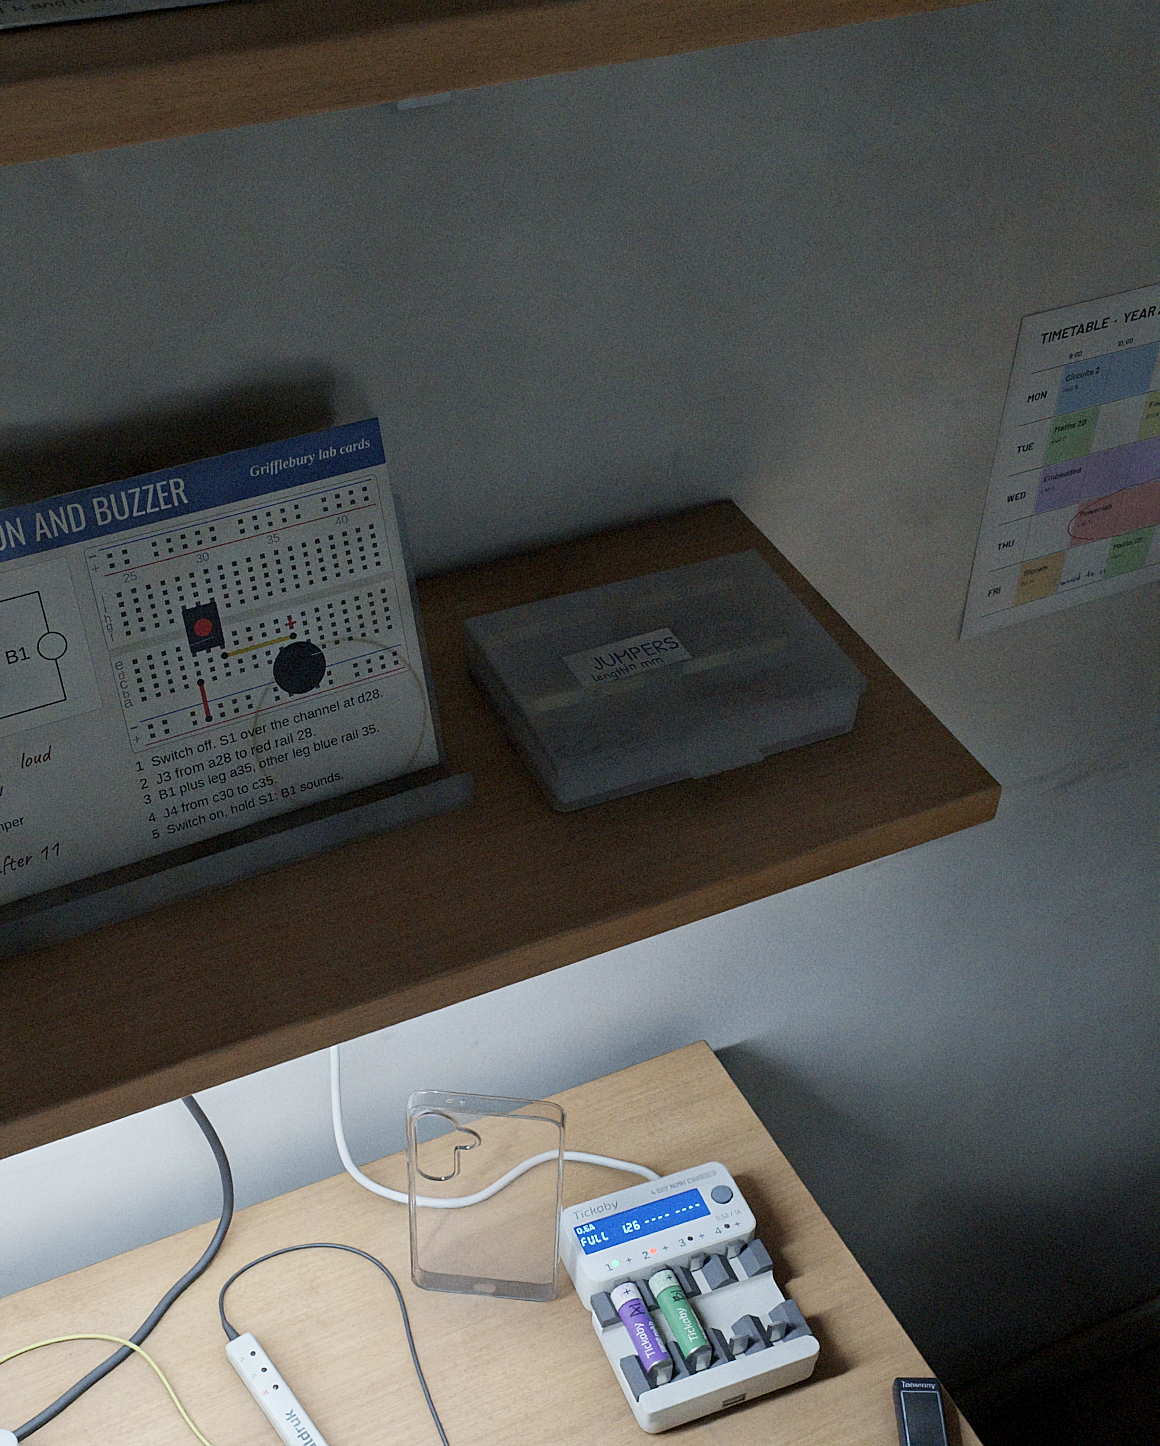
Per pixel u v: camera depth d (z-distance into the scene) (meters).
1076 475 1.077
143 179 0.732
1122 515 1.115
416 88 0.501
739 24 0.532
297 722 0.772
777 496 0.984
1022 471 1.055
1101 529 1.115
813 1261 1.099
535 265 0.834
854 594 1.056
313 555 0.754
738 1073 1.301
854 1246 1.531
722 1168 1.103
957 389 0.994
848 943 1.263
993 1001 1.393
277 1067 1.084
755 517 0.986
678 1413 1.010
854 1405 1.034
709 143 0.835
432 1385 1.035
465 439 0.874
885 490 1.017
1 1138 0.673
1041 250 0.961
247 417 0.816
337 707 0.778
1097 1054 1.515
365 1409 1.023
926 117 0.878
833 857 0.790
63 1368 1.035
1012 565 1.100
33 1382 1.029
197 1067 0.696
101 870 0.753
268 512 0.741
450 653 0.868
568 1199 1.125
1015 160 0.918
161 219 0.745
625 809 0.796
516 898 0.756
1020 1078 1.483
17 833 0.734
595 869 0.770
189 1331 1.054
